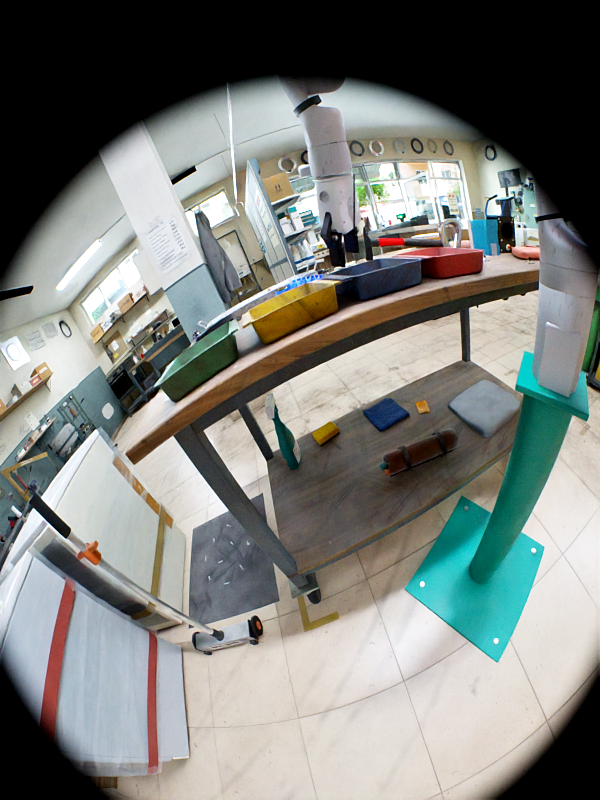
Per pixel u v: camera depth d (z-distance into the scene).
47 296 2.218
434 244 0.543
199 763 0.558
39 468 2.352
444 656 0.602
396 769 0.416
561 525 0.612
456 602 0.689
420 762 0.403
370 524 0.724
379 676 0.654
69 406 2.994
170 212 1.035
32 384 2.208
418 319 0.365
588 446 0.685
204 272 1.392
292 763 0.523
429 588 0.770
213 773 0.525
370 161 3.159
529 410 0.292
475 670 0.519
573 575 0.483
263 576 1.090
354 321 0.282
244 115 1.378
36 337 2.413
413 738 0.467
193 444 0.405
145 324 4.389
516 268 0.263
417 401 0.982
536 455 0.307
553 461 0.292
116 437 4.544
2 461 1.649
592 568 0.440
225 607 1.044
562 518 0.622
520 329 1.523
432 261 0.277
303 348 0.291
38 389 2.496
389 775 0.409
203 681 0.822
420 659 0.634
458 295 0.275
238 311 0.589
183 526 1.545
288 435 0.941
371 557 0.962
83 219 1.503
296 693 0.706
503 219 0.319
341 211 0.290
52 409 2.817
